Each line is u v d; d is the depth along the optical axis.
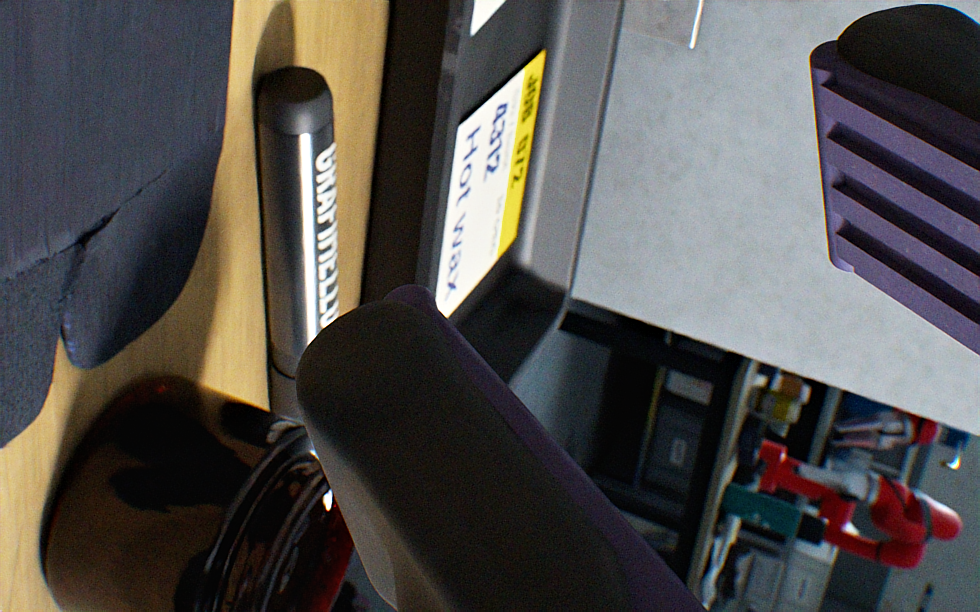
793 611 6.052
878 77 0.119
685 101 0.563
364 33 0.364
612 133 0.583
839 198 0.129
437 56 0.366
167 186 0.288
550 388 4.957
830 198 0.131
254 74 0.316
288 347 0.354
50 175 0.250
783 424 3.585
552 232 0.532
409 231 0.391
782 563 5.827
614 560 0.088
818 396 6.101
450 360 0.104
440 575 0.092
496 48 0.450
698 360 3.377
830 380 0.587
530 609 0.087
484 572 0.090
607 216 0.601
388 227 0.395
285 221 0.329
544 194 0.526
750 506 3.549
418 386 0.102
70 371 0.281
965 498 5.995
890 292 0.131
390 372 0.103
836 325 0.575
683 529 3.621
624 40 0.564
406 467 0.098
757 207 0.568
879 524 3.499
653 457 5.939
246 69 0.312
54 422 0.281
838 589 6.475
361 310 0.110
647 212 0.591
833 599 6.502
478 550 0.091
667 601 0.085
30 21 0.232
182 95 0.283
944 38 0.119
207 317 0.329
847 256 0.133
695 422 5.766
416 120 0.377
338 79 0.358
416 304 0.110
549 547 0.089
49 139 0.246
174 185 0.290
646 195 0.588
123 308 0.286
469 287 0.490
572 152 0.516
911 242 0.123
